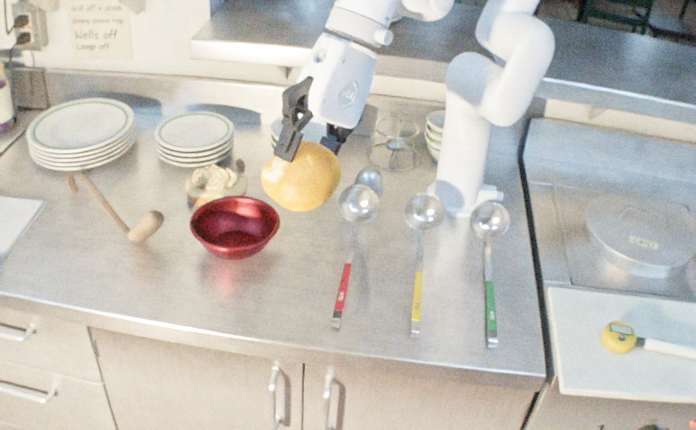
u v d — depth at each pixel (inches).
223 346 42.08
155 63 62.02
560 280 47.27
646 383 38.63
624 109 51.86
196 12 58.49
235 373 44.65
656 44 62.41
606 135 58.75
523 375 40.03
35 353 47.25
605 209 52.48
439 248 49.56
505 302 45.14
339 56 32.04
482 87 45.58
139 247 47.71
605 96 51.51
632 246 48.62
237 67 61.26
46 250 46.74
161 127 57.71
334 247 48.99
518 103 45.17
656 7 244.15
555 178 58.62
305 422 46.71
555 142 60.04
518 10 44.69
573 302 44.57
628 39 62.41
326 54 32.68
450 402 43.44
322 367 43.05
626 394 38.02
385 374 41.52
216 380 45.40
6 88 58.86
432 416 44.51
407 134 61.81
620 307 44.31
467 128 49.12
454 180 51.79
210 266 46.53
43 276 44.45
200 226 48.14
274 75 61.27
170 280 45.10
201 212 48.25
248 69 61.24
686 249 48.94
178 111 63.63
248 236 49.29
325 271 46.81
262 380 44.66
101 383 48.08
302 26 57.13
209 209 48.90
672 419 42.31
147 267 46.01
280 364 43.45
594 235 49.90
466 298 45.30
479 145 49.86
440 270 47.54
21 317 45.07
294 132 32.96
